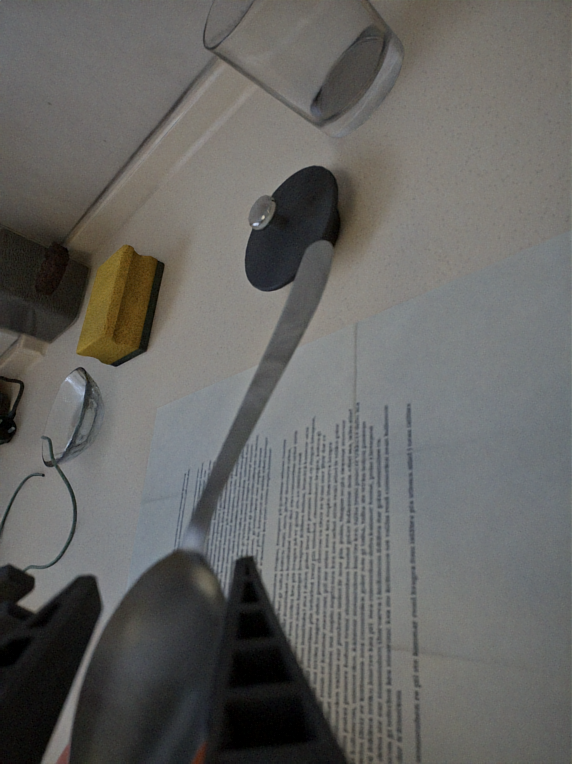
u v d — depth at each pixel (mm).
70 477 524
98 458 483
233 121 488
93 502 459
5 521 653
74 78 504
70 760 118
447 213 246
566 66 220
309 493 257
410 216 264
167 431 393
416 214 262
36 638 110
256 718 85
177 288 466
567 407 176
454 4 291
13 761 92
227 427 332
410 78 301
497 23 260
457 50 277
